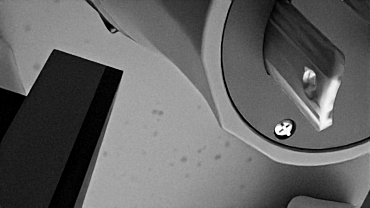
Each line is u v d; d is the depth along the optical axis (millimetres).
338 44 130
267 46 125
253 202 238
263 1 122
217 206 234
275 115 133
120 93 205
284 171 236
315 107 112
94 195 219
